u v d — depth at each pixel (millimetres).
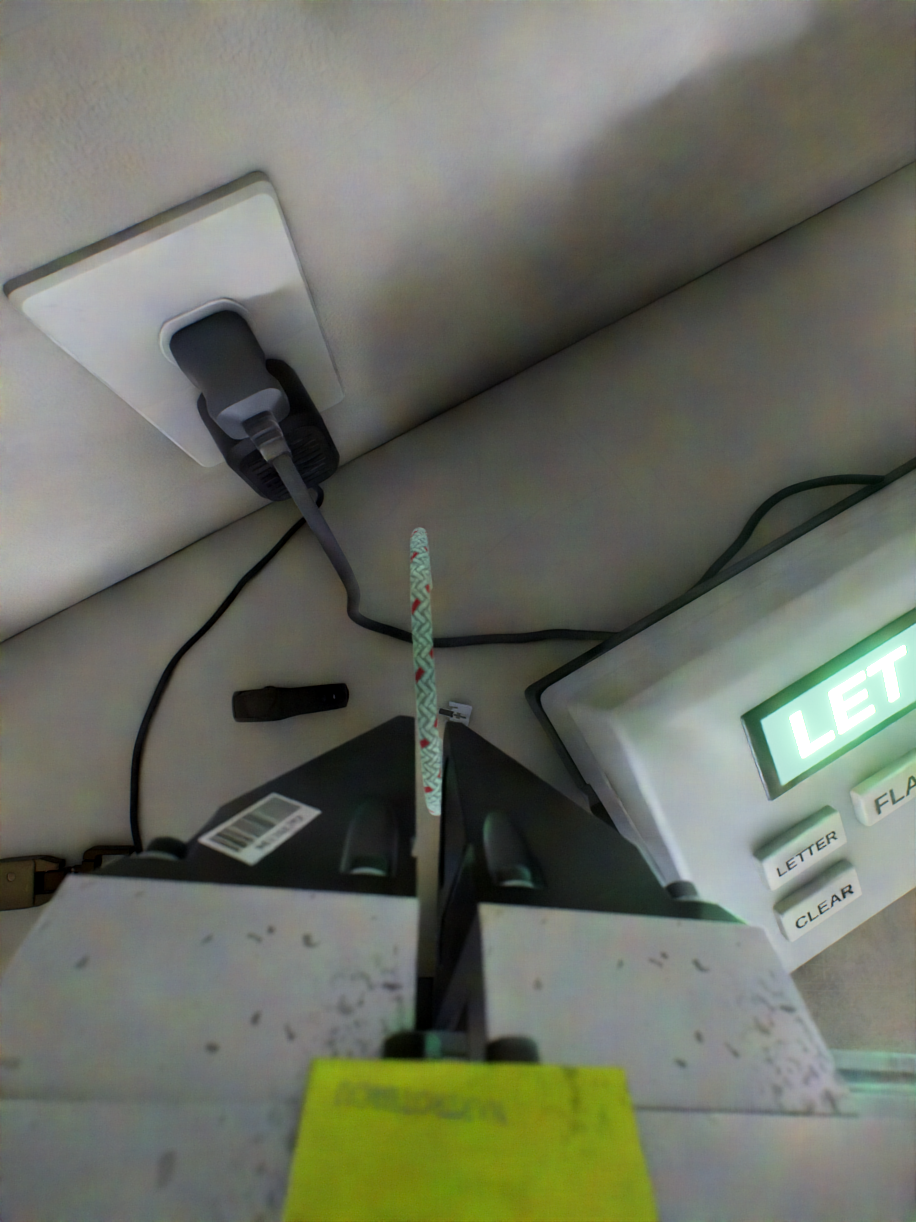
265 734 332
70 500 241
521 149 196
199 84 128
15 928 313
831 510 338
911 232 394
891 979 289
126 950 57
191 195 150
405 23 140
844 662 177
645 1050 59
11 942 312
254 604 339
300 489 189
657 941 70
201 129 137
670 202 278
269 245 170
